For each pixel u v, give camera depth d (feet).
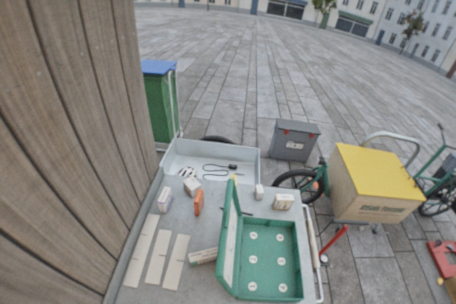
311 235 2.971
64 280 1.191
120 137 1.911
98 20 1.221
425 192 5.776
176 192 3.087
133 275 2.087
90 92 1.348
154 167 2.970
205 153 6.045
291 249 2.635
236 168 5.955
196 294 2.078
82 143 1.363
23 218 0.870
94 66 1.328
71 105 1.176
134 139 2.223
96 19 1.197
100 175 1.643
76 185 1.334
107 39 1.390
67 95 1.120
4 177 0.745
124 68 1.746
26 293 0.849
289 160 8.032
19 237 0.839
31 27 0.732
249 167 6.126
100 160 1.621
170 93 6.168
